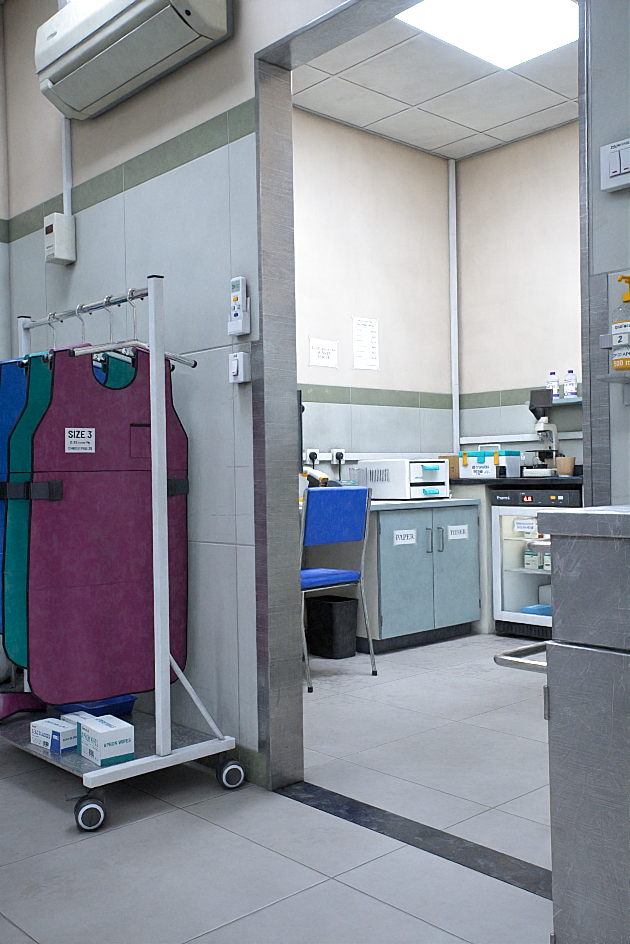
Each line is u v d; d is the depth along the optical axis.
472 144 5.602
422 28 4.121
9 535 2.675
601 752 1.310
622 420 1.810
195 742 2.674
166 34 2.730
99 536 2.662
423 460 5.161
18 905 1.972
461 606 4.910
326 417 5.098
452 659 4.397
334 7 2.405
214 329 2.803
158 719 2.520
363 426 5.297
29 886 2.060
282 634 2.658
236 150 2.710
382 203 5.438
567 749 1.351
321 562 4.800
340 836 2.297
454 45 4.282
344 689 3.829
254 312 2.658
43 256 3.632
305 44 2.547
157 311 2.518
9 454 2.659
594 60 1.848
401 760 2.884
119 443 2.714
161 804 2.543
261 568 2.646
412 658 4.435
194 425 2.888
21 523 2.692
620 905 1.294
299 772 2.696
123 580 2.709
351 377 5.244
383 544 4.504
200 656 2.880
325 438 5.091
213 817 2.439
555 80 4.717
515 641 4.830
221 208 2.768
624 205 1.802
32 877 2.105
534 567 5.012
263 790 2.636
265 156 2.638
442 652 4.569
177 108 2.942
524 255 5.517
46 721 2.713
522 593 5.108
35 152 3.680
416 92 4.822
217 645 2.812
